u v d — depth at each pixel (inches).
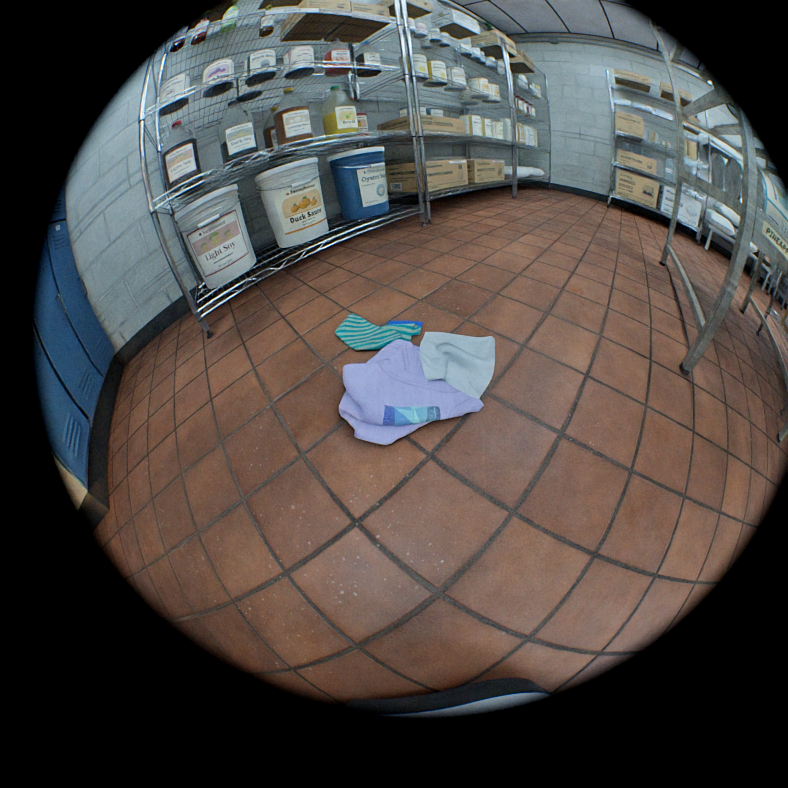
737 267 6.44
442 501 11.61
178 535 6.65
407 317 25.25
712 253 44.87
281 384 19.44
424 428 15.54
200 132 20.87
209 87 10.24
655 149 50.64
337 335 23.55
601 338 19.89
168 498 8.93
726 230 33.11
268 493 11.74
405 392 16.53
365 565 8.64
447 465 13.36
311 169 31.81
